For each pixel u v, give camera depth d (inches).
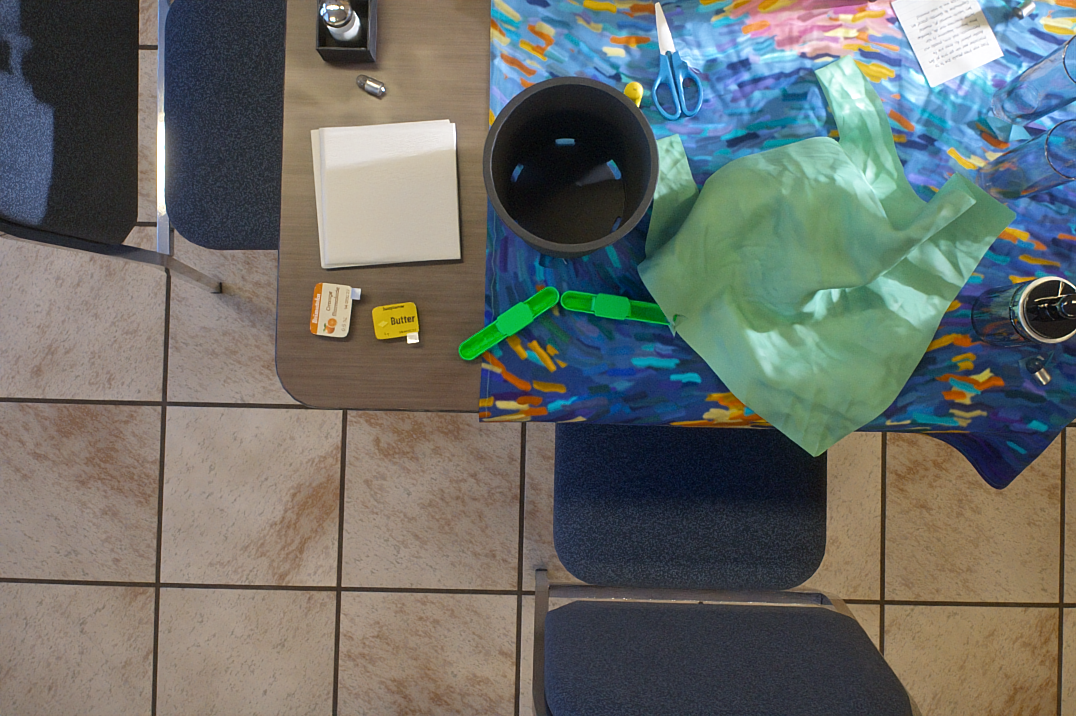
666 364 43.06
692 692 41.73
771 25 43.58
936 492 72.28
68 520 72.28
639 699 41.05
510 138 38.92
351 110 43.50
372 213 42.82
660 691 41.75
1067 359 42.93
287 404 72.63
